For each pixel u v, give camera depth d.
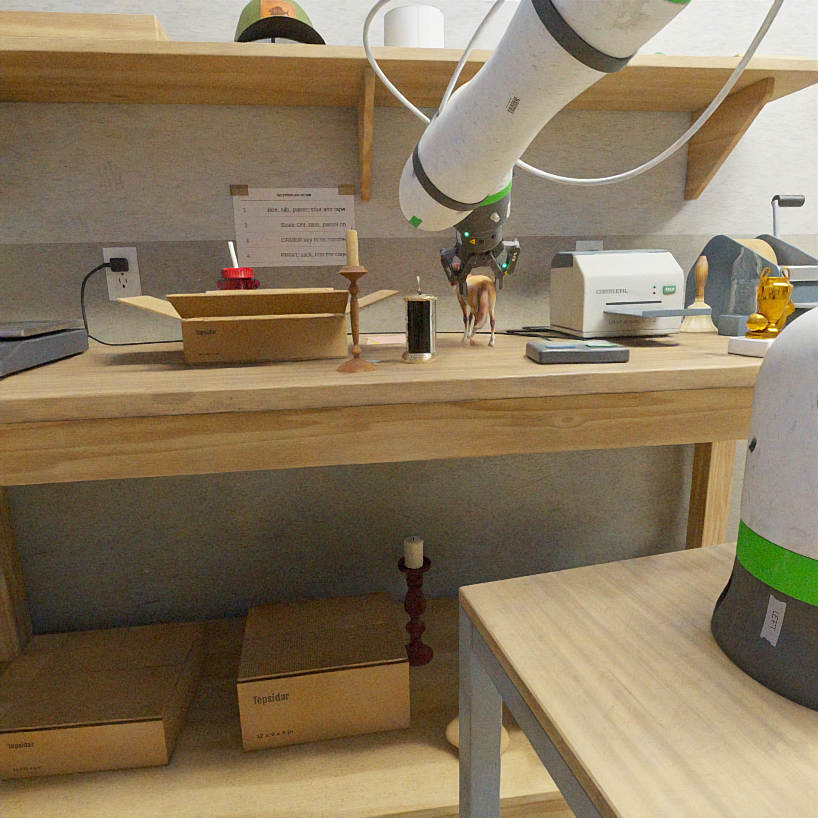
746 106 1.204
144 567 1.459
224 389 0.700
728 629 0.418
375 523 1.516
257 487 1.452
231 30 1.222
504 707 1.136
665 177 1.414
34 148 1.222
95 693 1.050
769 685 0.382
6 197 1.235
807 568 0.362
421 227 0.751
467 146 0.629
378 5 0.608
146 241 1.291
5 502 1.318
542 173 0.688
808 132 1.436
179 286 1.322
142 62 1.000
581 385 0.759
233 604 1.514
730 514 1.655
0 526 1.294
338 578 1.537
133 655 1.156
